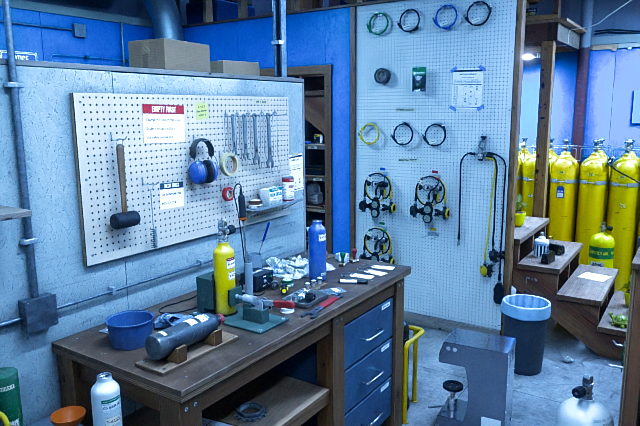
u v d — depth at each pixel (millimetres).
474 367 2848
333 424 2430
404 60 4198
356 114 4490
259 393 2380
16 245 1847
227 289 2170
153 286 2337
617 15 5337
